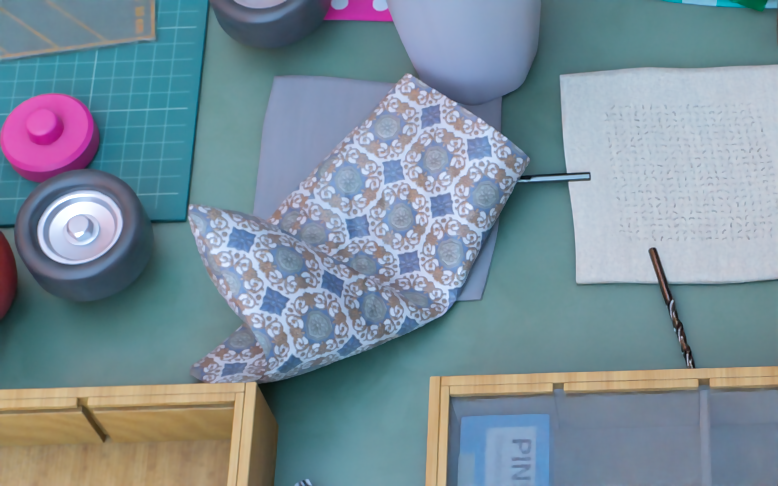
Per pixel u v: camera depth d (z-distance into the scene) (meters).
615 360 0.855
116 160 0.914
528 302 0.870
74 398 0.809
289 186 0.904
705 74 0.917
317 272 0.822
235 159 0.914
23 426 0.827
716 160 0.896
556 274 0.876
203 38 0.944
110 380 0.864
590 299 0.869
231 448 0.794
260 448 0.811
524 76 0.917
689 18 0.937
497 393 0.800
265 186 0.904
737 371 0.798
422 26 0.852
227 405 0.812
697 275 0.868
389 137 0.880
